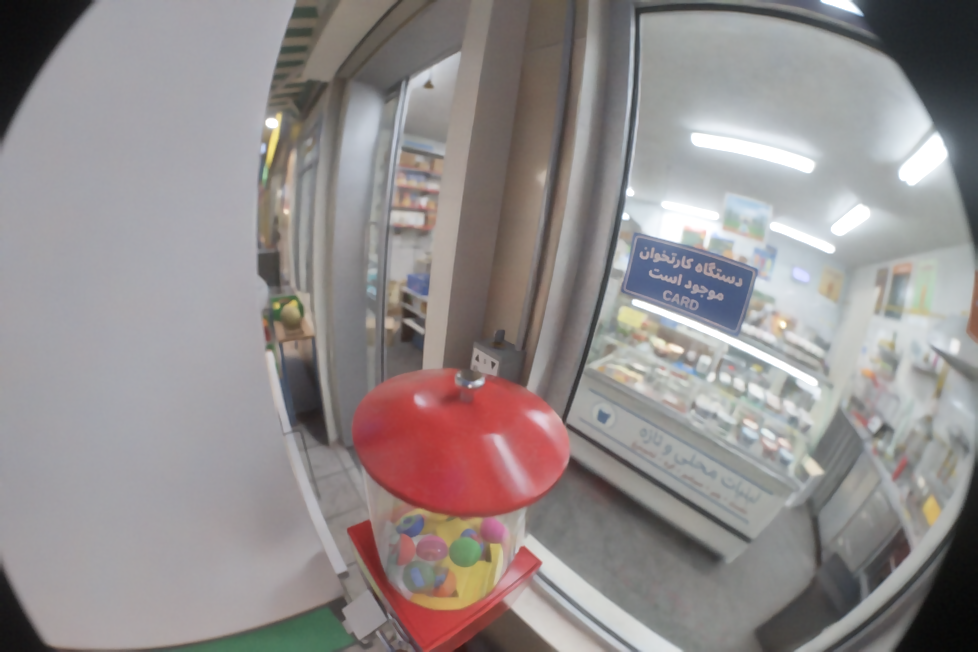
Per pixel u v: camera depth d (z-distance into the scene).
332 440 1.856
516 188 0.439
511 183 0.444
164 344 0.169
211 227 0.168
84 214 0.076
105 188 0.083
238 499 0.264
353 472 1.668
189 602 0.226
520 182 0.430
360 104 1.056
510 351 0.478
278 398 1.073
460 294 0.496
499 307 0.521
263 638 0.545
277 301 2.155
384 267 1.407
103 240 0.099
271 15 0.100
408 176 3.849
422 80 1.981
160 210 0.130
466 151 0.389
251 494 0.275
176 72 0.080
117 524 0.142
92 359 0.115
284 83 1.289
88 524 0.107
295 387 2.181
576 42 0.274
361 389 1.769
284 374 1.739
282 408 1.022
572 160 0.355
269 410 0.264
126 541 0.150
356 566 1.119
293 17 0.669
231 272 0.194
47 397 0.074
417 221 4.259
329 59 0.757
